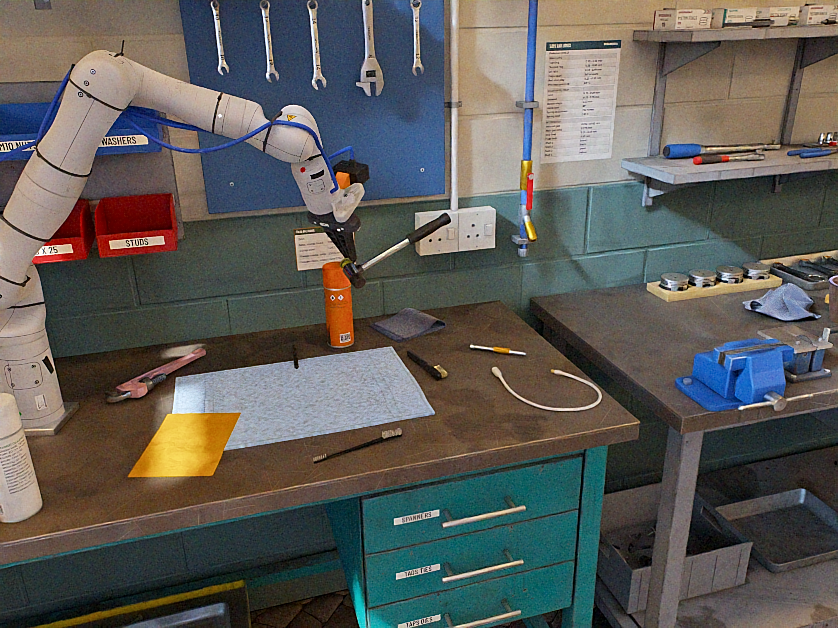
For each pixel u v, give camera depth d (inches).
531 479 55.61
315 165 51.95
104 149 55.18
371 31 62.26
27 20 57.29
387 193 69.67
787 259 87.21
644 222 80.86
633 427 54.65
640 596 73.21
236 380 61.89
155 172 63.56
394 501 52.56
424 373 62.77
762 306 72.96
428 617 57.69
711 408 55.73
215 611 73.86
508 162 73.46
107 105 45.19
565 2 69.18
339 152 56.70
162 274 67.44
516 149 73.20
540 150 74.00
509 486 55.23
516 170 74.05
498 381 61.12
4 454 43.29
